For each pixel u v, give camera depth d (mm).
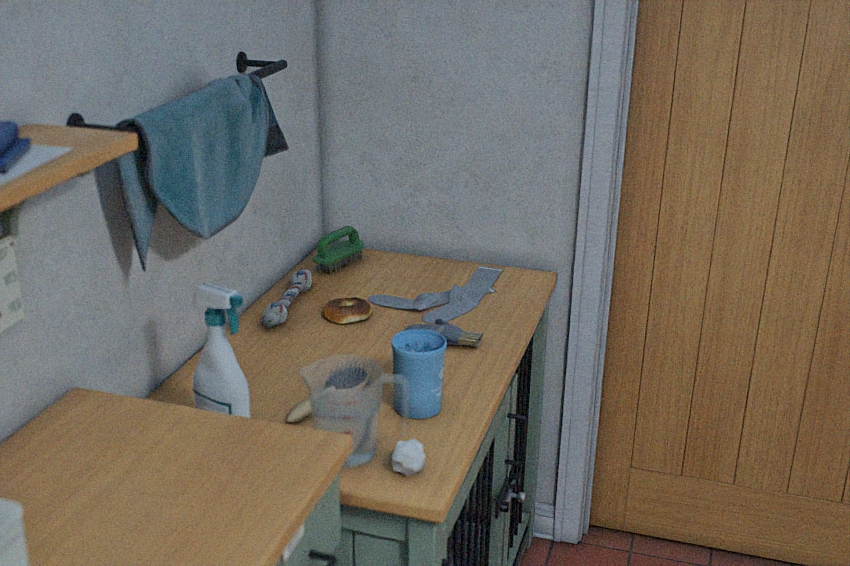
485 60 2230
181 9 1738
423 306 2129
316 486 1331
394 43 2276
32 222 1429
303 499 1301
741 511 2546
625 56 2141
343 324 2067
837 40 2071
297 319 2085
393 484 1544
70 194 1505
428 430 1690
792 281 2287
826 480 2448
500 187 2333
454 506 1652
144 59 1648
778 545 2552
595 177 2240
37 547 1203
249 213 2098
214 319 1562
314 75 2334
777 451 2455
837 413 2376
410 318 2099
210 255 1956
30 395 1475
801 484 2471
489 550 2150
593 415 2522
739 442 2478
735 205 2261
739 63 2145
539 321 2348
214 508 1280
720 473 2524
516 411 2220
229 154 1727
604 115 2182
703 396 2459
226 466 1368
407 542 1561
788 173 2199
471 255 2420
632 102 2239
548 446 2559
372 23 2273
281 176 2229
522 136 2271
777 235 2257
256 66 1962
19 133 1338
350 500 1529
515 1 2163
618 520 2662
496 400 1794
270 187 2181
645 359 2465
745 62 2140
